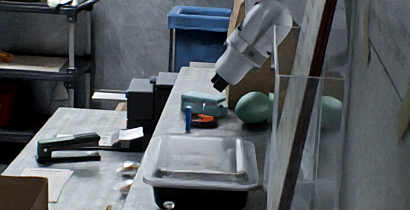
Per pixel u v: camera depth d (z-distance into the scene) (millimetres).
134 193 1392
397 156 488
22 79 5230
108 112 2667
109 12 5109
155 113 2440
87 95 5145
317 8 813
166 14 5092
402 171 469
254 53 1664
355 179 673
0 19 5158
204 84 2099
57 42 5167
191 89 2047
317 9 811
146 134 2470
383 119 548
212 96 1852
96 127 2513
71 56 4706
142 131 2365
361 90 669
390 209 501
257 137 1708
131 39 5137
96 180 2099
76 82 5214
